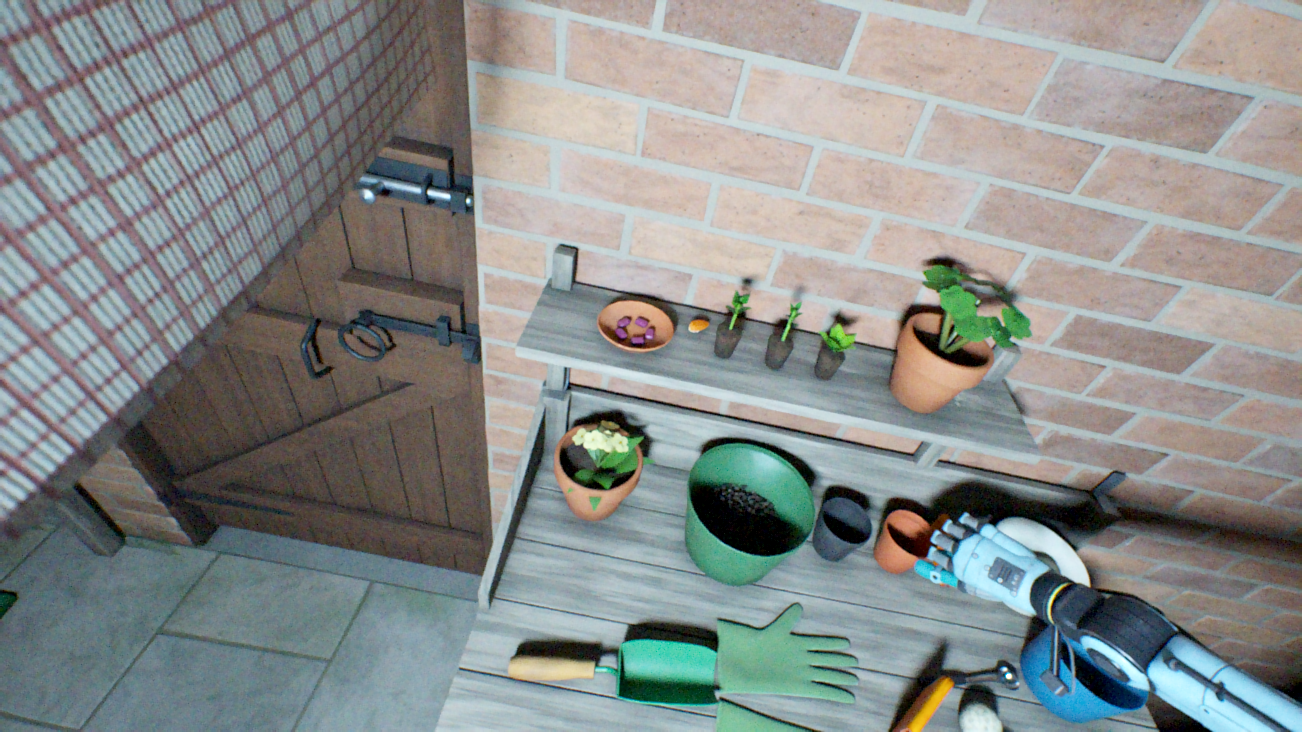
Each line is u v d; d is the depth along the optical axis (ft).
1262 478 3.220
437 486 4.535
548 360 2.428
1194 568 3.858
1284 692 4.824
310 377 3.474
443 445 4.167
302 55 0.976
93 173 0.677
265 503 4.868
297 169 1.022
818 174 2.364
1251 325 2.600
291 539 5.577
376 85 1.231
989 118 2.147
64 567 5.059
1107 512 3.293
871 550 3.398
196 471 4.741
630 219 2.611
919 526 3.307
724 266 2.710
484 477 4.106
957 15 1.950
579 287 2.796
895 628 3.052
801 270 2.676
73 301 0.689
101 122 0.674
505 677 2.560
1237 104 2.029
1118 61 1.989
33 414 0.679
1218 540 3.626
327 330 3.410
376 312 3.177
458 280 3.151
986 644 3.079
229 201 0.882
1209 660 1.884
